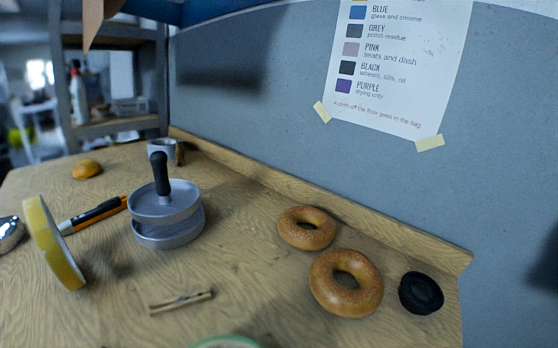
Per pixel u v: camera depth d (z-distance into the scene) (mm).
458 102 223
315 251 298
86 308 152
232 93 505
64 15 2326
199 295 201
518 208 197
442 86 230
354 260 248
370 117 312
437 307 180
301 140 415
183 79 644
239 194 428
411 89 259
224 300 205
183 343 153
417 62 241
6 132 2071
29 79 3431
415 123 270
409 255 302
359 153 345
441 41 210
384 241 326
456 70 211
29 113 3657
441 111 241
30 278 151
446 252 259
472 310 263
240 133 528
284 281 242
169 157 546
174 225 300
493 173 214
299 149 425
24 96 3428
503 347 223
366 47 279
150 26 730
